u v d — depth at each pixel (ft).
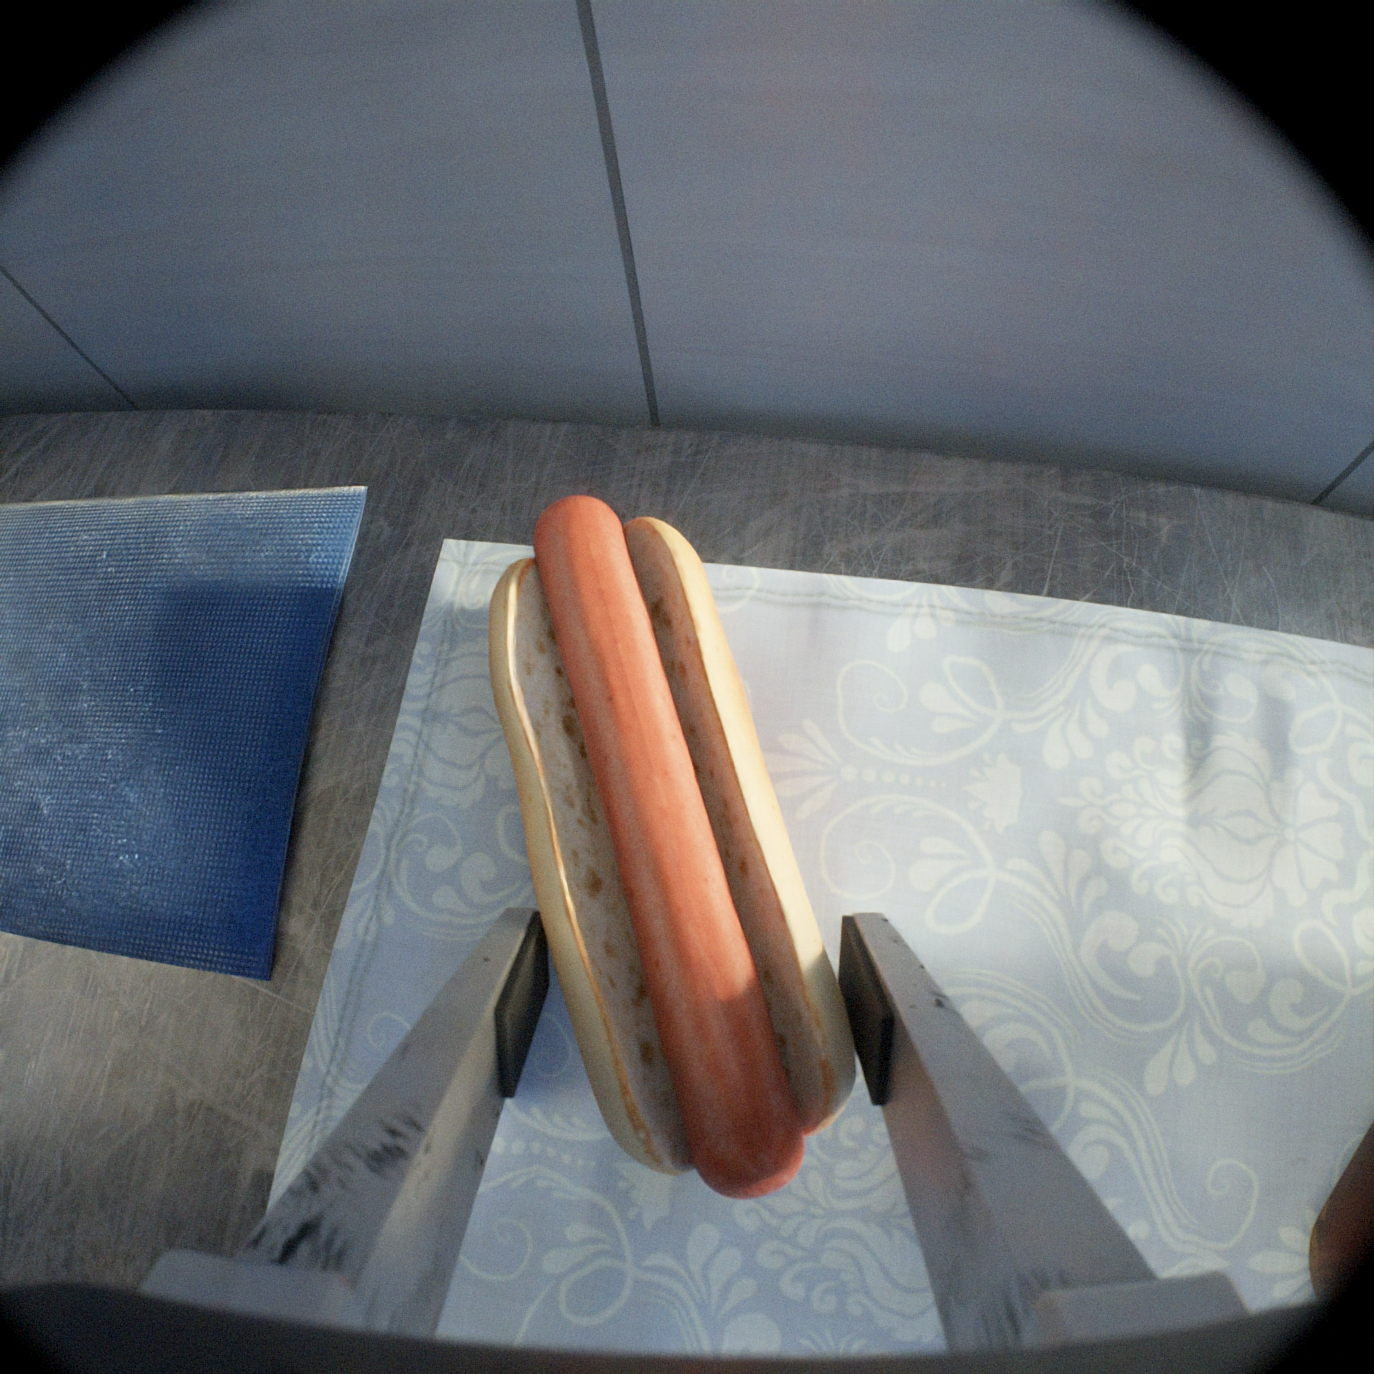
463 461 0.667
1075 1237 0.219
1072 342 0.564
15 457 0.752
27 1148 0.529
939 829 0.525
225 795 0.586
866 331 0.601
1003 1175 0.248
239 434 0.712
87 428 0.747
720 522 0.619
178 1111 0.527
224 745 0.599
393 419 0.692
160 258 0.626
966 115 0.418
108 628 0.648
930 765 0.539
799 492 0.619
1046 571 0.575
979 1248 0.239
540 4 0.396
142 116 0.480
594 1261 0.469
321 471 0.684
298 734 0.594
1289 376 0.534
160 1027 0.548
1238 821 0.501
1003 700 0.547
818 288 0.570
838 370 0.647
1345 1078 0.442
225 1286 0.190
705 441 0.644
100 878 0.577
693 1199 0.474
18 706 0.639
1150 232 0.459
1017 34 0.362
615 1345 0.452
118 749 0.610
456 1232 0.303
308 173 0.531
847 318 0.592
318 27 0.416
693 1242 0.466
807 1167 0.472
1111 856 0.506
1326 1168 0.426
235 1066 0.533
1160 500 0.582
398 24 0.414
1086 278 0.507
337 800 0.585
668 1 0.386
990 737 0.540
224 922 0.555
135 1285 0.491
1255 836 0.497
